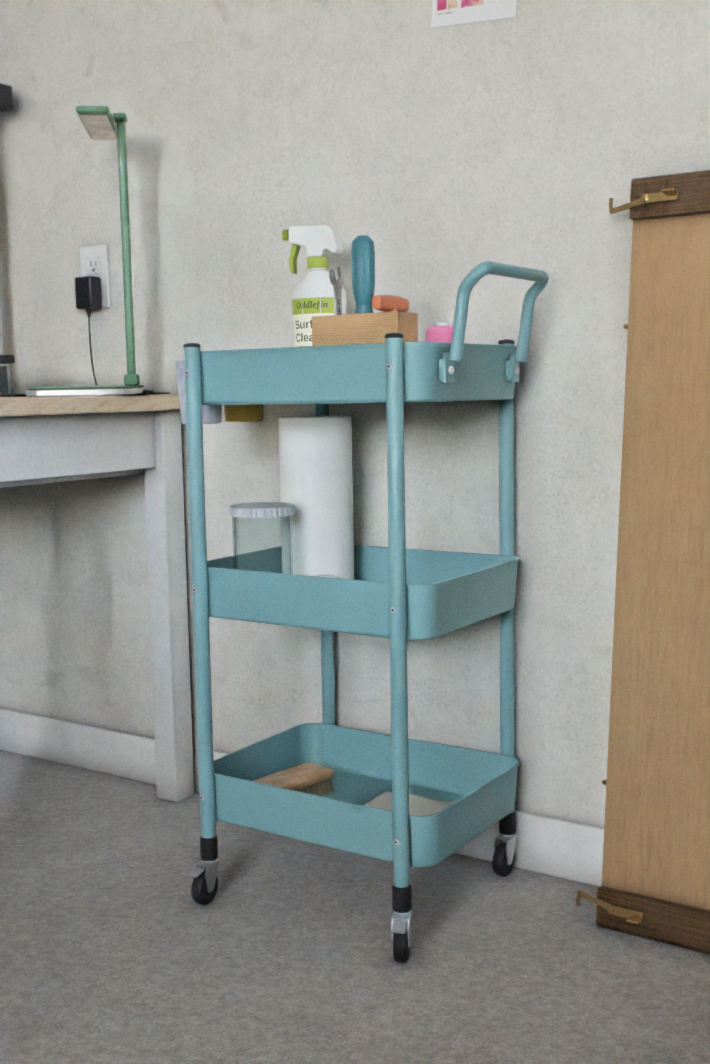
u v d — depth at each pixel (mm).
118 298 2162
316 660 2002
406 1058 1308
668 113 1575
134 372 2008
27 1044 1350
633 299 1593
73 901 1729
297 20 1881
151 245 2104
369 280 1537
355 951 1559
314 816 1620
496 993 1445
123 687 2267
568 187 1663
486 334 1759
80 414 1916
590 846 1746
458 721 1860
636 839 1595
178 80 2028
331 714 1953
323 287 1737
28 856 1902
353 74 1836
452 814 1571
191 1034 1365
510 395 1660
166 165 2064
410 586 1489
